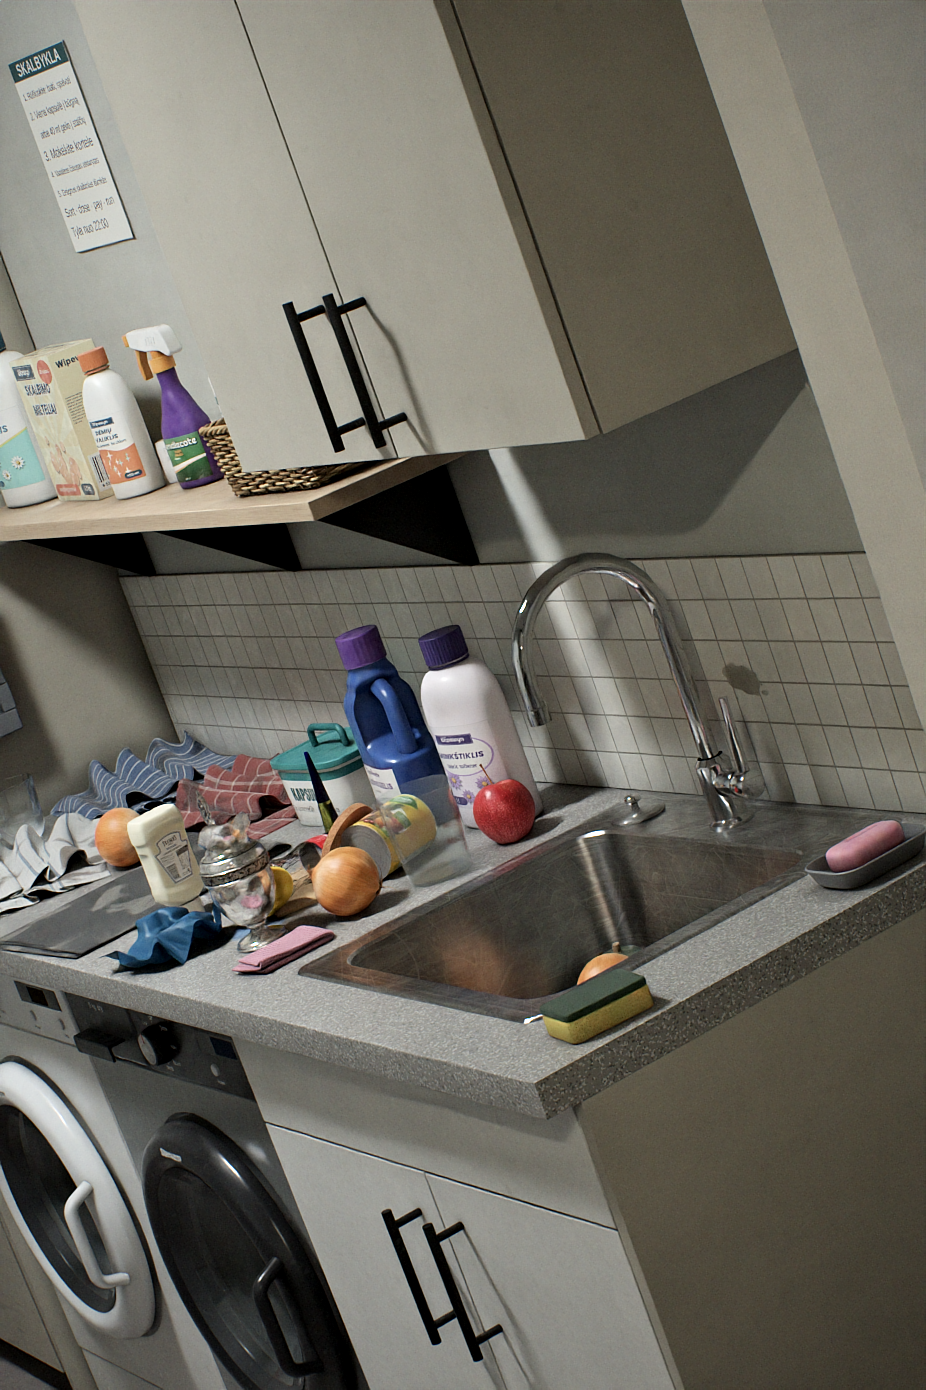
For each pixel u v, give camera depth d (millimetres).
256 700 4741
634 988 3092
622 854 3750
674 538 3616
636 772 3881
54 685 4958
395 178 3138
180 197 3548
